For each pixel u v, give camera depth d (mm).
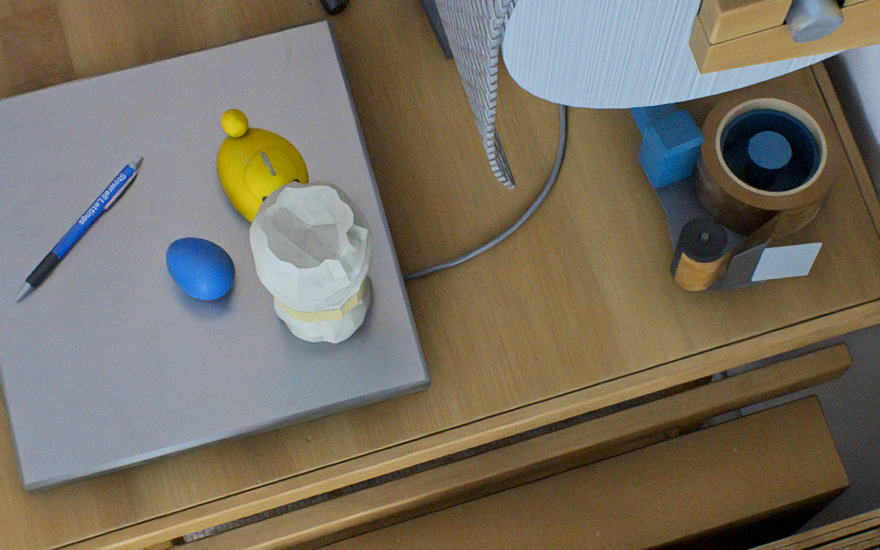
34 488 1250
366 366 1272
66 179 1316
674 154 1291
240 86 1337
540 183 1349
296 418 1264
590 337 1313
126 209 1308
